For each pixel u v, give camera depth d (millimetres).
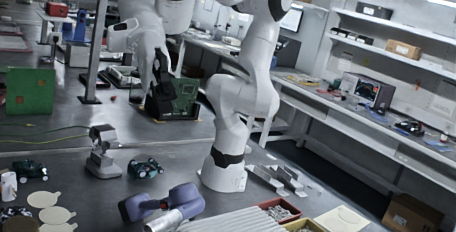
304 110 3380
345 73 3378
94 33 1647
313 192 1414
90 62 1693
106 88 2012
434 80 3089
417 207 2915
